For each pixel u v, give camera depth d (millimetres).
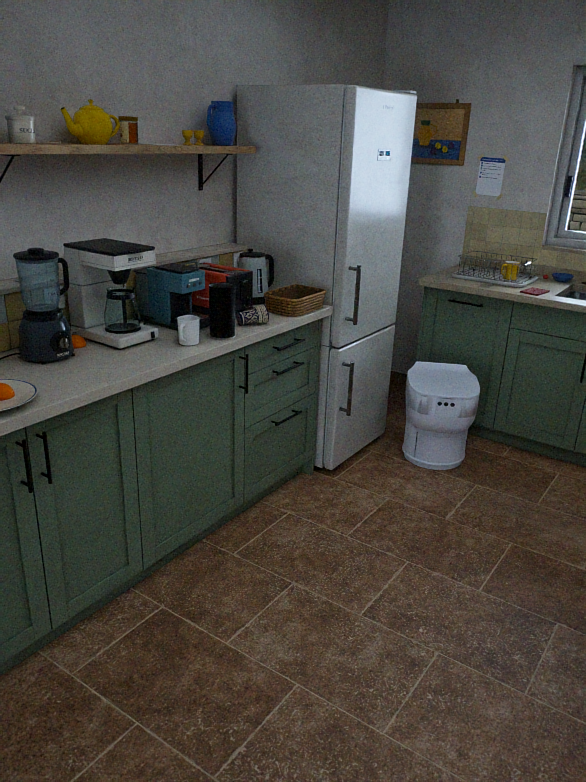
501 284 3585
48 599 2094
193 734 1907
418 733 1938
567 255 3791
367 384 3446
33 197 2340
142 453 2289
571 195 3808
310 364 3095
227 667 2149
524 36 3600
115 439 2177
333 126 2783
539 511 3127
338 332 3073
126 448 2218
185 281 2488
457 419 3252
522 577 2649
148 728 1920
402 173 3197
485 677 2149
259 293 2993
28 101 2239
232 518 2969
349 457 3580
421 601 2490
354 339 3201
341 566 2674
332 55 3619
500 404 3686
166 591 2491
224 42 2926
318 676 2127
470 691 2092
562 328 3371
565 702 2065
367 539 2859
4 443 1819
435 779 1801
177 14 2673
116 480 2227
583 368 3326
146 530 2406
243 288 2759
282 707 2008
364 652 2234
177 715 1967
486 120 3840
